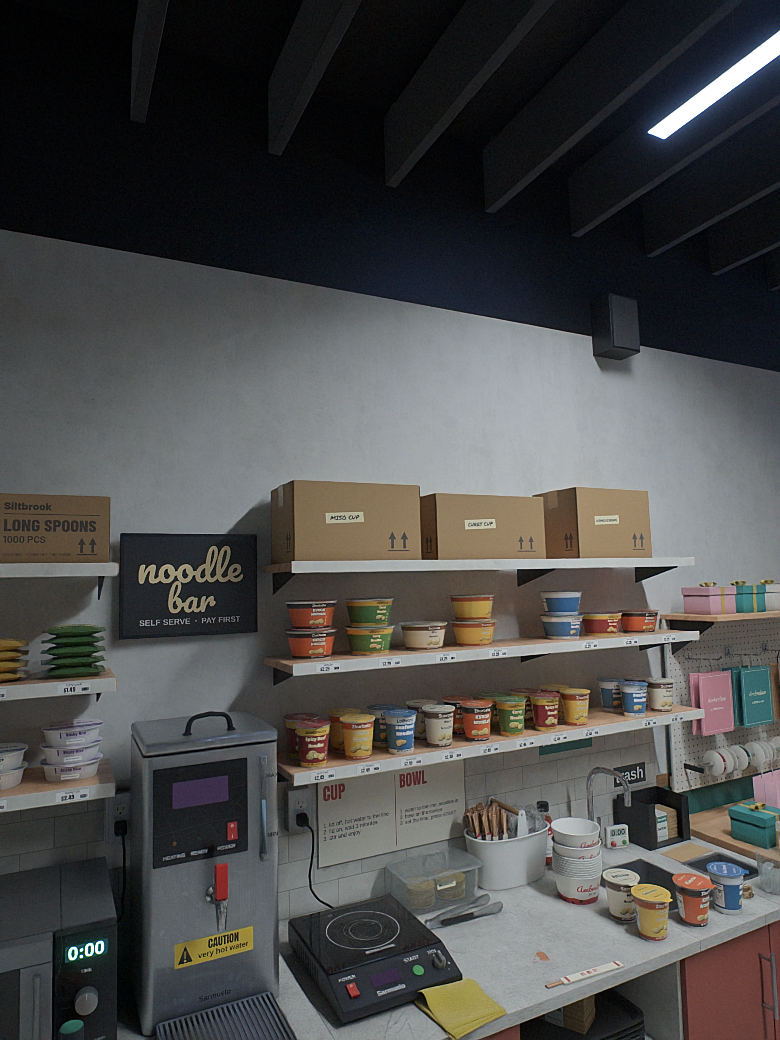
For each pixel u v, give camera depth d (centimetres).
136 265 187.9
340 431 210.7
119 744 173.5
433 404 227.1
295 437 203.8
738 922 176.0
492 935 173.7
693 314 291.7
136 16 182.3
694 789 262.9
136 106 184.5
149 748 142.2
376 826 199.3
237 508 193.7
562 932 174.1
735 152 242.9
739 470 294.7
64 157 182.1
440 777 210.5
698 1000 169.0
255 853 149.6
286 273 208.0
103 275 183.6
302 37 180.2
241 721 163.9
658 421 274.9
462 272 238.2
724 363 297.6
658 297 282.7
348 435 211.8
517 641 216.8
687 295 291.2
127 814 166.6
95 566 150.4
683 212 263.4
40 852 160.8
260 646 192.5
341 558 179.4
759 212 277.7
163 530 183.9
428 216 234.1
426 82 201.5
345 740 178.6
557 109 208.9
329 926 166.9
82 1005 122.4
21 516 147.3
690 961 169.0
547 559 207.5
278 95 199.7
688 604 256.3
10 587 166.2
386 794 201.8
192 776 145.0
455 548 195.5
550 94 212.1
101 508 154.8
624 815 234.8
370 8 186.4
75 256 180.9
